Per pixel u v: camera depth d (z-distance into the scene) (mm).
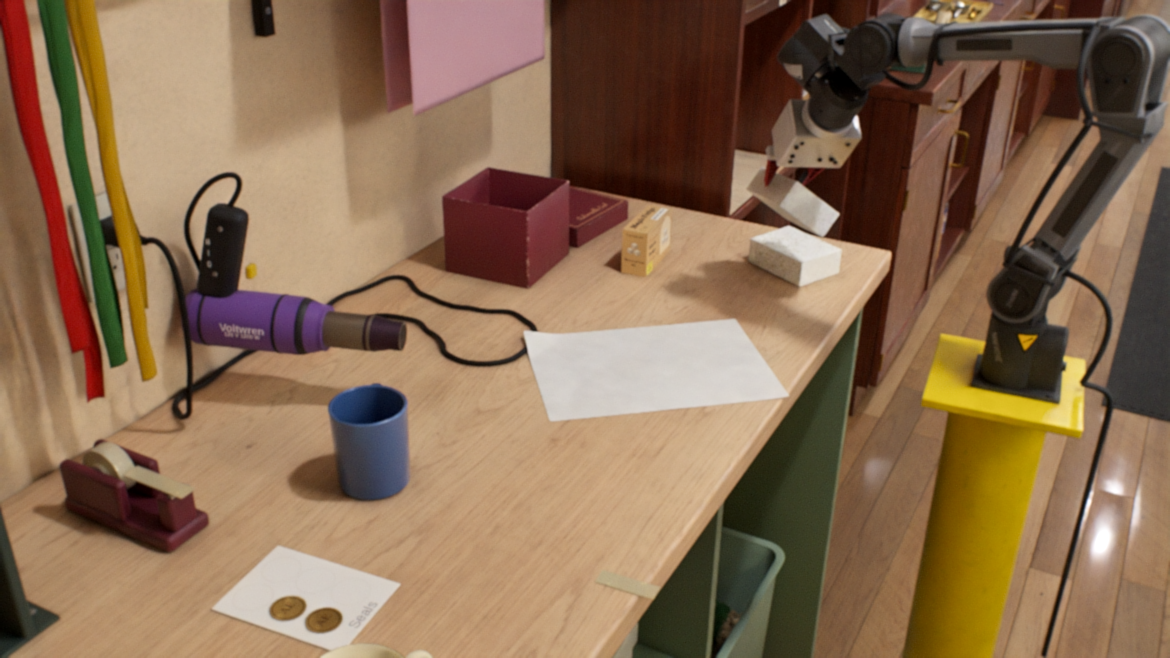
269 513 1171
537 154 2039
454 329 1534
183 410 1344
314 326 1299
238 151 1377
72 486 1143
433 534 1145
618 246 1787
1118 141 1165
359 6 1514
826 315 1586
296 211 1497
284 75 1417
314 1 1435
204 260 1297
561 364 1452
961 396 1329
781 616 2159
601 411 1354
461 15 1515
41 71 1114
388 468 1179
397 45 1475
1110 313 1285
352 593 1063
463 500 1196
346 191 1580
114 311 1137
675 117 1929
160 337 1335
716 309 1598
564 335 1521
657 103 1935
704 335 1526
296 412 1344
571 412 1351
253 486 1212
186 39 1266
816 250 1685
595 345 1498
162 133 1267
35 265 1160
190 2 1259
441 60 1498
